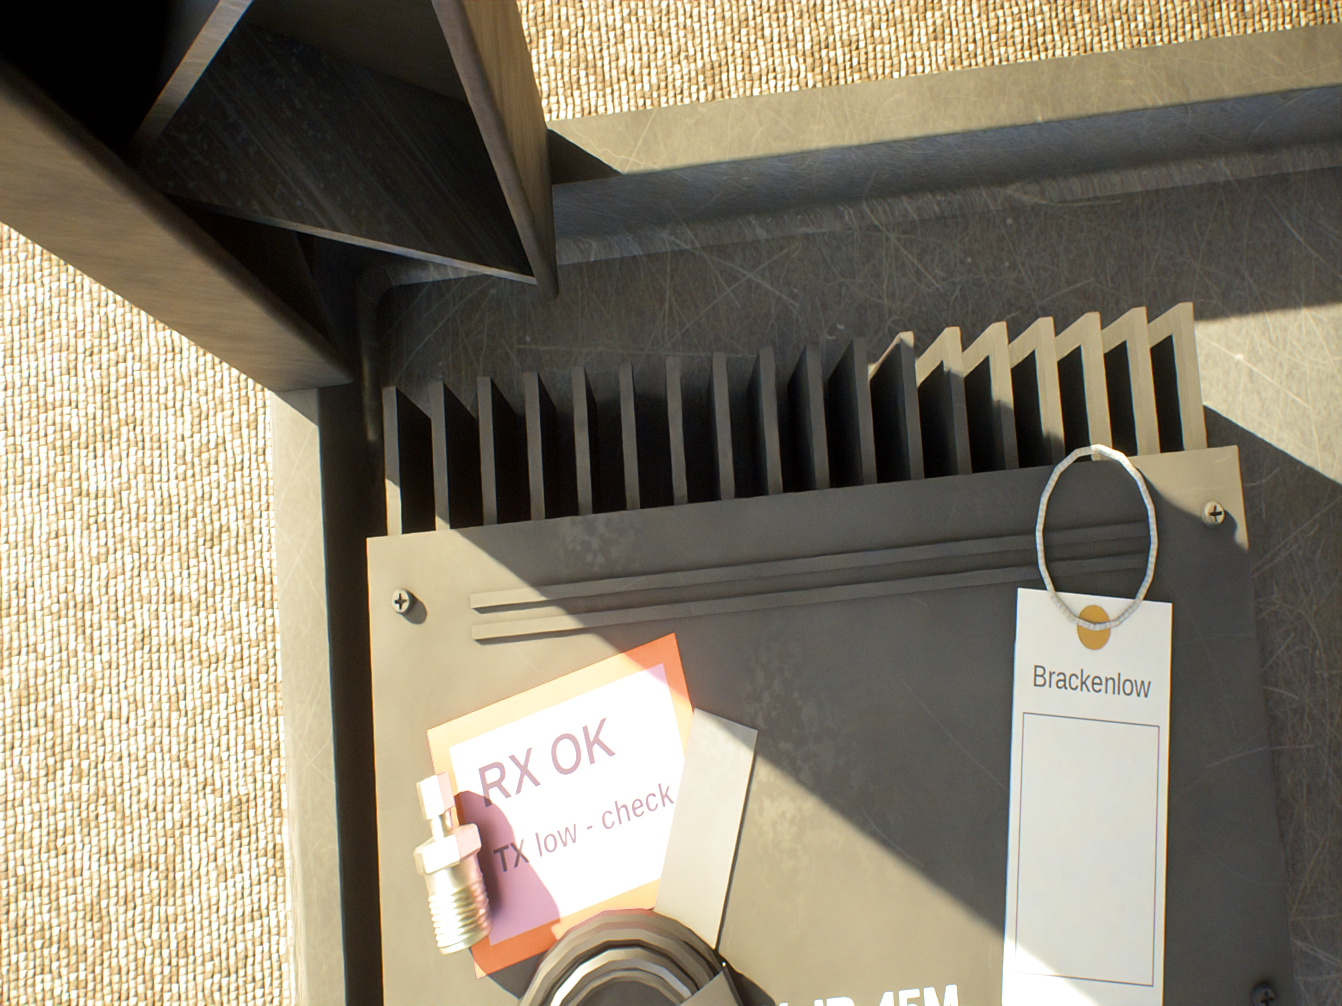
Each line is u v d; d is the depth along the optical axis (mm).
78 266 207
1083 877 288
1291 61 322
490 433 304
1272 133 351
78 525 541
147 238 199
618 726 292
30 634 537
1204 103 322
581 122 320
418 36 255
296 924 300
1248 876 290
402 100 272
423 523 330
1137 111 322
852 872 289
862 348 307
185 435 545
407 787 291
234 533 541
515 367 361
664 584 294
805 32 565
